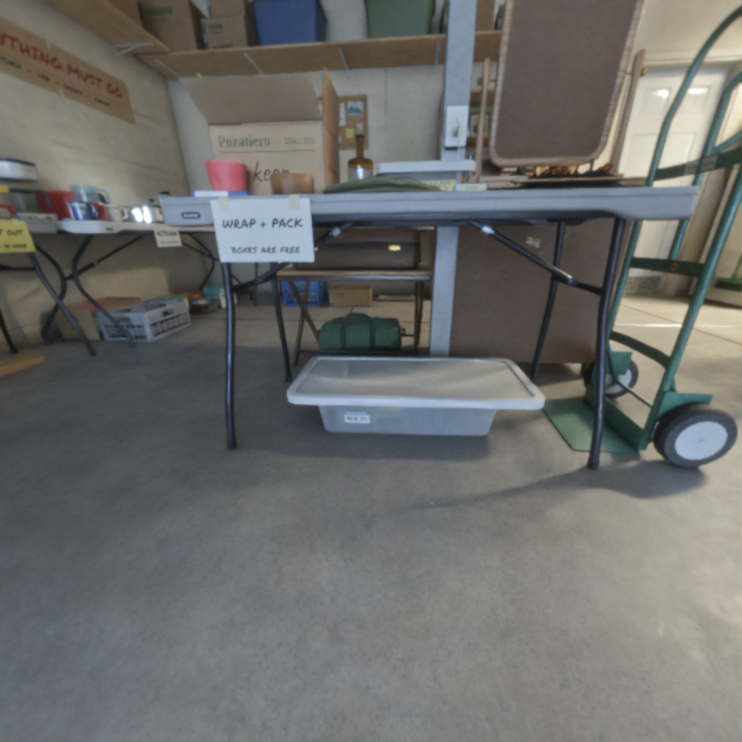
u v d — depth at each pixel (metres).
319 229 1.469
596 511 0.813
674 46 2.779
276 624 0.582
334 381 1.190
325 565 0.686
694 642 0.551
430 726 0.459
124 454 1.044
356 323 1.752
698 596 0.620
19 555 0.713
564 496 0.860
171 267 3.359
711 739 0.445
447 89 1.111
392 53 2.792
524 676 0.510
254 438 1.120
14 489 0.902
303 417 1.247
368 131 3.232
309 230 0.743
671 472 0.943
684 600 0.614
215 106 0.847
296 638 0.561
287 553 0.712
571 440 1.085
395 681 0.506
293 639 0.560
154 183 3.106
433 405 1.040
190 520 0.798
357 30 2.942
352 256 1.491
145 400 1.389
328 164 0.958
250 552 0.715
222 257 0.784
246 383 1.542
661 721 0.462
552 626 0.575
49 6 2.179
